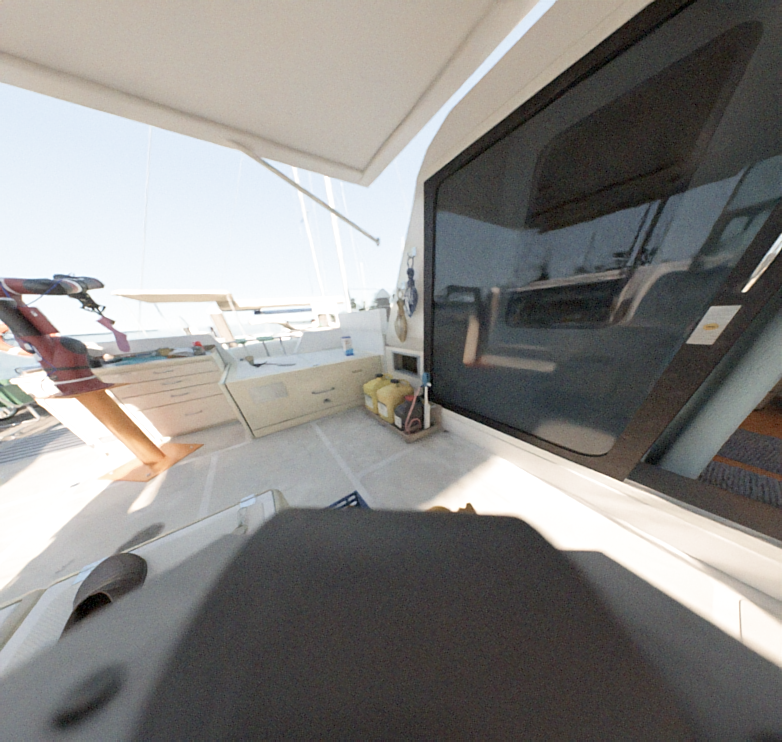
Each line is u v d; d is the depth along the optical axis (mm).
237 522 563
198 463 1362
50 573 785
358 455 1332
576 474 910
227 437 1654
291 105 833
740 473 997
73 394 1044
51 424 2137
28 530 969
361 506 957
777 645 517
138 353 1703
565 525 829
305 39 640
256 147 992
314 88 777
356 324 2213
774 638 527
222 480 1197
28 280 999
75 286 1142
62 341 1034
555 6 565
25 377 1180
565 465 941
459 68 725
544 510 894
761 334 612
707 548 665
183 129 877
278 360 2007
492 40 655
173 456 1439
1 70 645
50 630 380
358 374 1910
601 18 494
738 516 664
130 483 1224
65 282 1103
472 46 667
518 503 934
